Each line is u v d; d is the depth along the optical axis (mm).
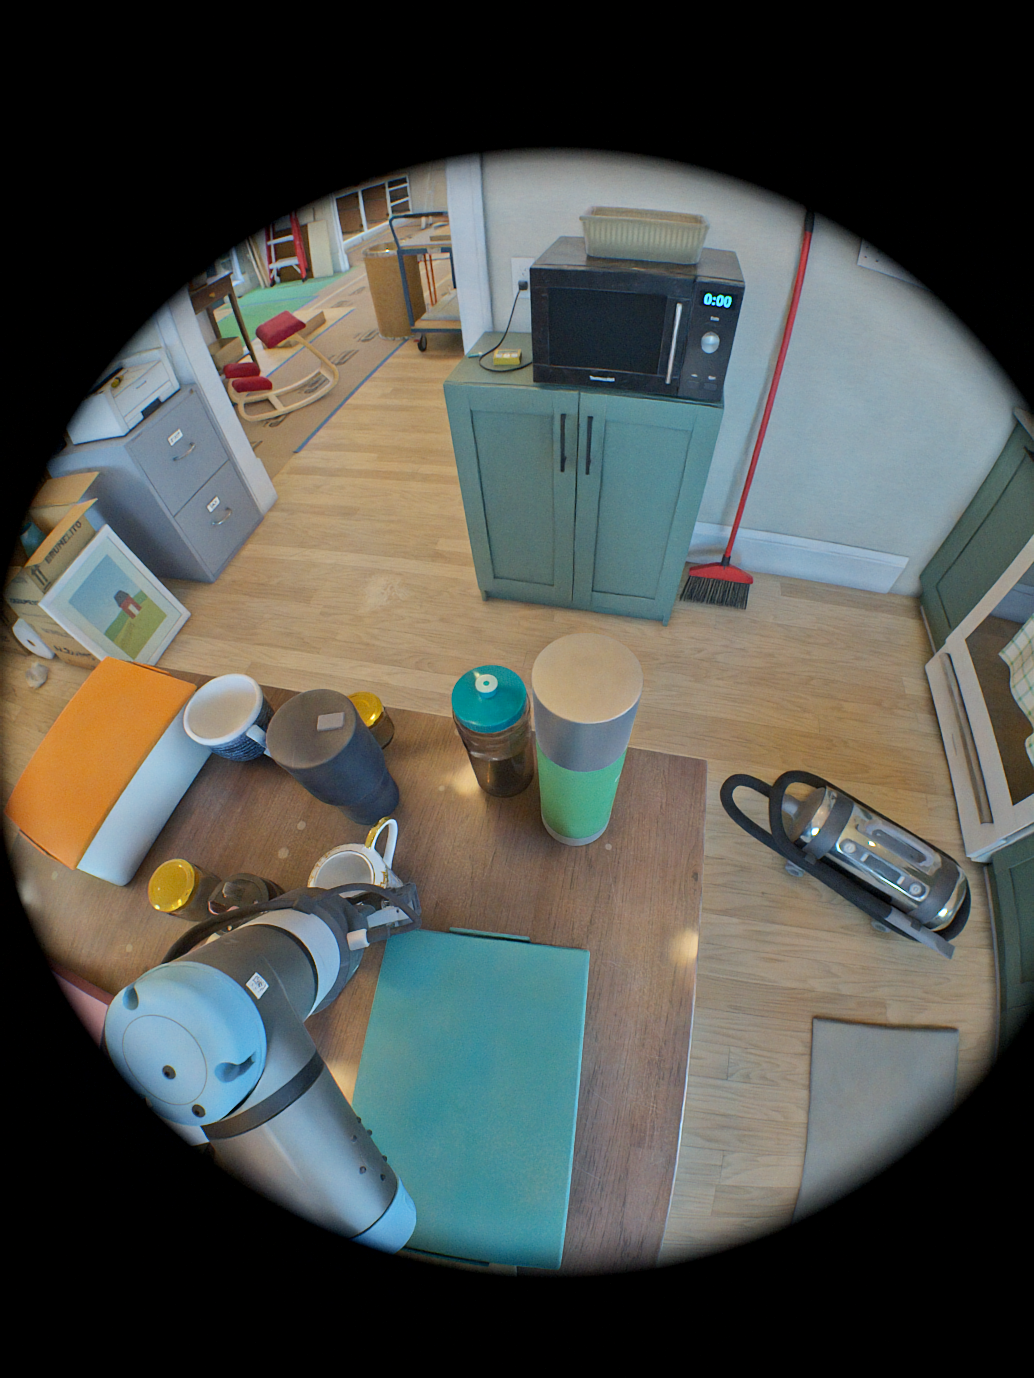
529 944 406
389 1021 372
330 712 433
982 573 1525
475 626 1931
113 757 499
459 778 588
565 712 318
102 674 562
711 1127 1075
